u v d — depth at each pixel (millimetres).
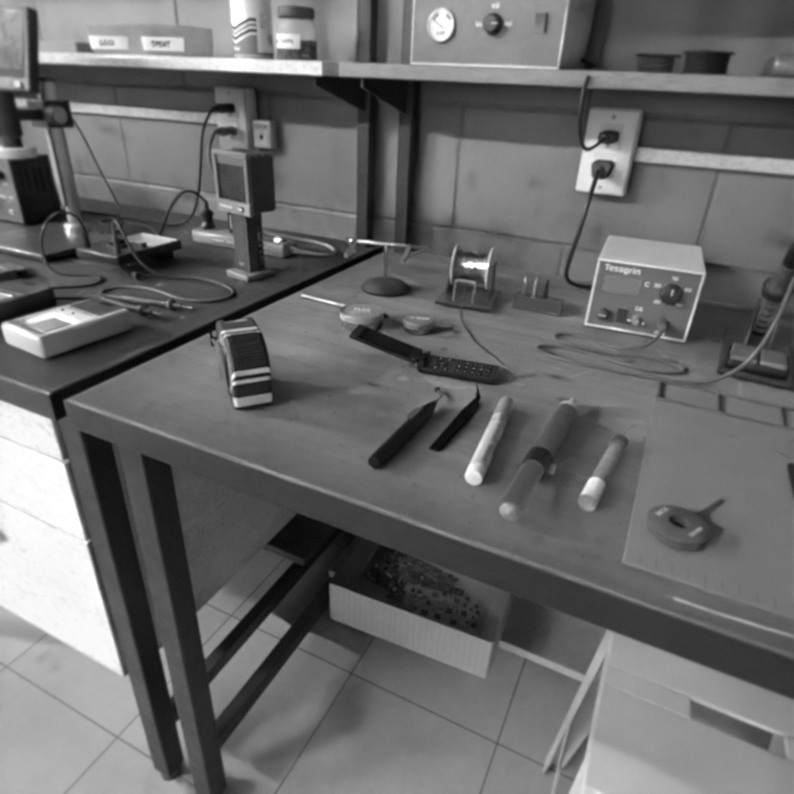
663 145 855
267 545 1227
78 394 562
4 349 643
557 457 501
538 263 1008
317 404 564
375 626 1022
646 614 361
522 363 669
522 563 388
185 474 850
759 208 835
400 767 993
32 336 614
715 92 639
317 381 607
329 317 772
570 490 460
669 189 875
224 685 1113
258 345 531
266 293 847
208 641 1197
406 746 1025
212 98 1155
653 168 873
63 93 1320
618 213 919
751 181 826
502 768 999
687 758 577
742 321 828
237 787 954
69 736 1015
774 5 739
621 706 623
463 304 815
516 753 1022
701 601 364
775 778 564
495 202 996
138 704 868
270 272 916
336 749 1015
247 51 935
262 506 1064
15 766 968
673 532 401
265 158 826
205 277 901
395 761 1001
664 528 404
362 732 1044
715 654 351
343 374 624
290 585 1174
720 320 828
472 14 722
